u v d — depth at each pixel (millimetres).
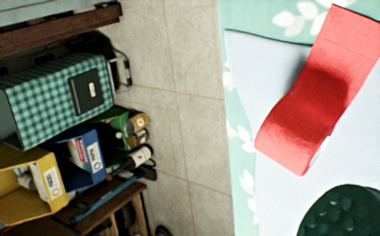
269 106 371
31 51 1806
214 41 1480
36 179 1705
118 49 1863
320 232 89
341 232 83
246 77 374
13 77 1521
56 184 1694
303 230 94
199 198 1937
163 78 1746
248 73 371
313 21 311
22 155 1654
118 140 2164
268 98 368
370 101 308
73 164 2091
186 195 1996
